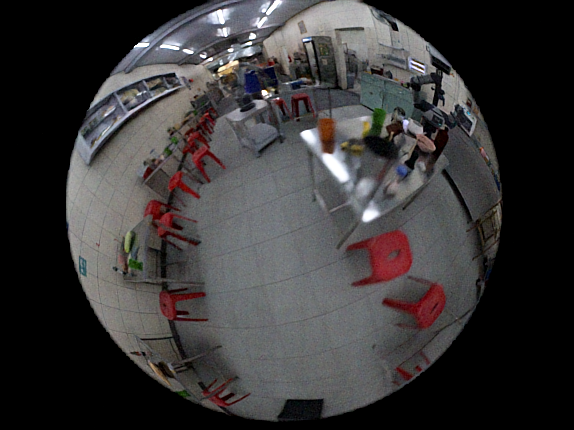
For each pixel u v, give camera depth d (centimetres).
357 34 150.7
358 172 41.4
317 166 151.8
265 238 125.6
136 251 64.0
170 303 66.1
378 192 43.2
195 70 364.5
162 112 183.0
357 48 234.2
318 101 247.2
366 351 49.6
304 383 40.7
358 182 43.7
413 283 67.5
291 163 163.5
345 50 298.4
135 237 73.1
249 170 176.2
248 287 106.0
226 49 348.3
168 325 79.1
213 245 135.0
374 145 35.4
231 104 415.3
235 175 178.9
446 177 93.3
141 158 132.4
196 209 169.1
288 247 116.5
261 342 76.4
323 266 101.6
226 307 98.9
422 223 88.3
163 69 131.5
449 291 37.5
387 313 64.2
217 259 125.9
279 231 125.7
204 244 138.4
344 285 89.4
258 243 125.0
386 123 61.3
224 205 157.9
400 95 103.3
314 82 130.8
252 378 49.0
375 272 54.3
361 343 56.7
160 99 165.5
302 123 206.0
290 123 214.2
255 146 168.1
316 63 214.1
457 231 61.3
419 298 56.9
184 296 84.5
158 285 103.9
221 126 299.6
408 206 101.4
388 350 40.1
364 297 79.3
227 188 170.8
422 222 88.7
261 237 127.0
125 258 66.9
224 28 104.0
